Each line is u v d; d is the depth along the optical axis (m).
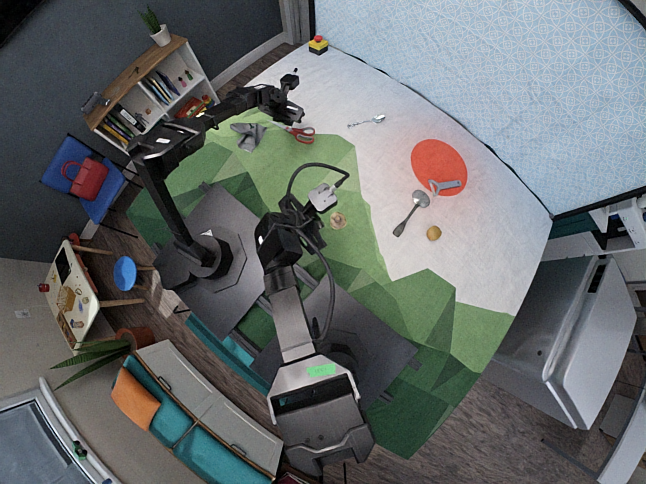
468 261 0.676
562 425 1.227
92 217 1.092
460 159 0.738
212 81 1.654
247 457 0.924
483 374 1.283
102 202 1.107
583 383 0.467
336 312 0.615
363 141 0.741
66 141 0.835
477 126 0.715
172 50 0.950
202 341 1.416
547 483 1.077
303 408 0.191
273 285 0.295
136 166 0.266
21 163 0.649
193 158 0.731
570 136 0.439
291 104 0.559
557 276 0.797
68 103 0.751
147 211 0.698
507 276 0.667
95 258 1.501
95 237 1.533
